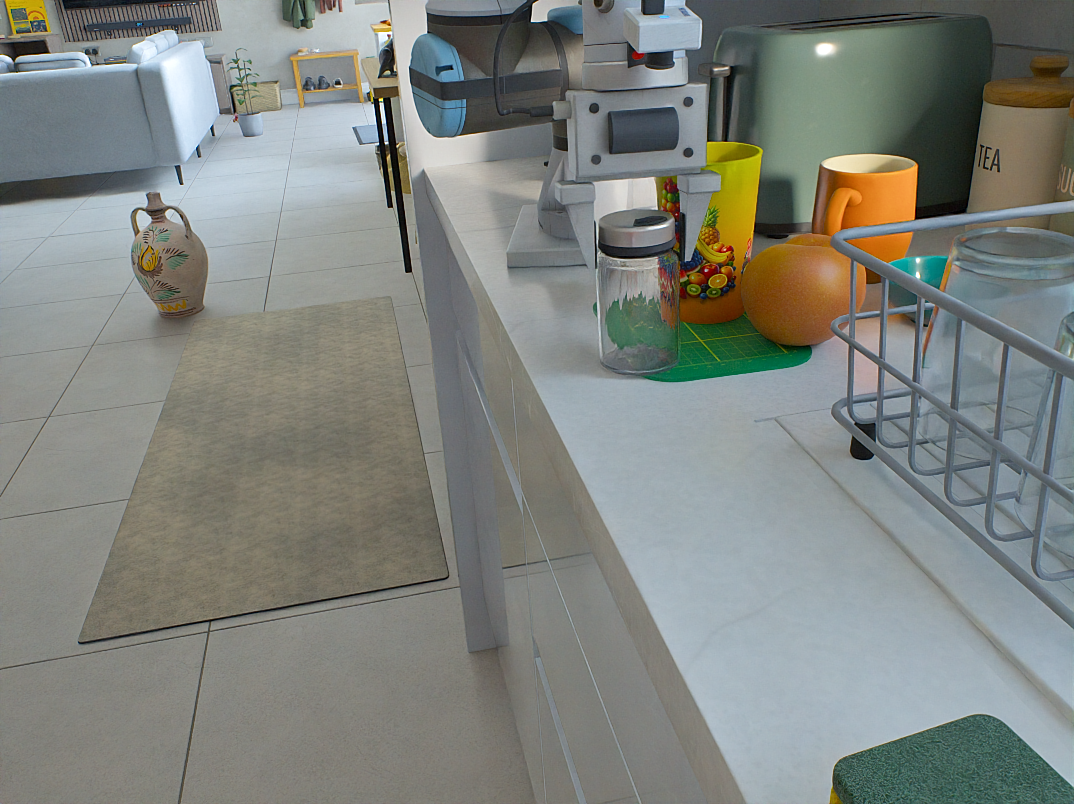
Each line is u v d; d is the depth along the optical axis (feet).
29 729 5.334
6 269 14.181
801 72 2.770
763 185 2.931
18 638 6.089
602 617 2.045
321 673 5.609
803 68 2.767
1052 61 2.619
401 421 8.595
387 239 14.404
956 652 1.242
